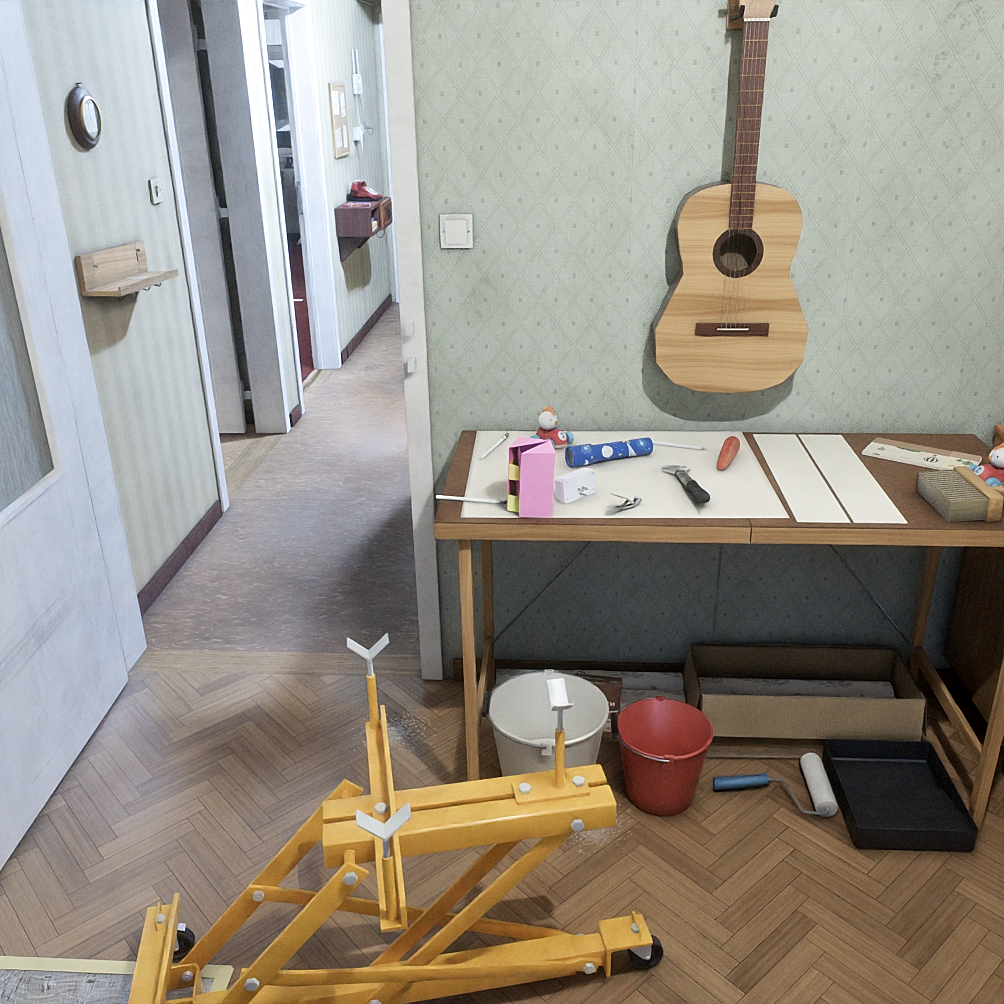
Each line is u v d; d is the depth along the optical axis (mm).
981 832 2234
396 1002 1792
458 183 2271
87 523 2582
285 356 4835
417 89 2193
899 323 2341
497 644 2784
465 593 2057
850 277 2304
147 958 1822
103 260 2899
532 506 1967
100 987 1884
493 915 2032
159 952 1834
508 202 2282
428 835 1610
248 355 4691
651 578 2666
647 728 2410
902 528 1911
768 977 1883
